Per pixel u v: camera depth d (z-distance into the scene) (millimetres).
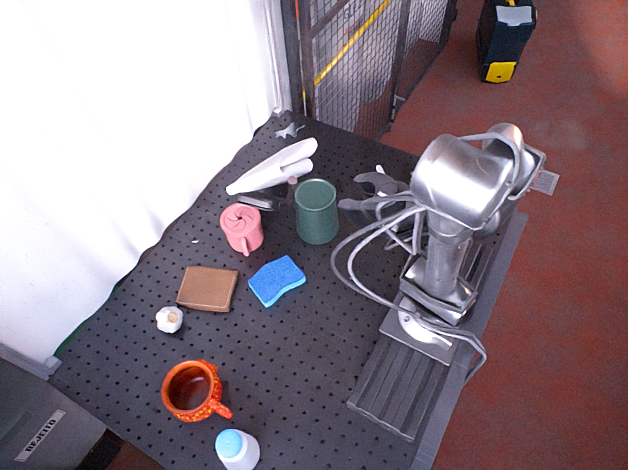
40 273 753
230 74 982
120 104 762
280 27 1235
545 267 1902
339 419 765
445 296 675
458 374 800
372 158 1102
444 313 696
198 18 841
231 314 886
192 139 966
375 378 761
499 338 1739
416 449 734
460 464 1504
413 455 729
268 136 1165
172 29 795
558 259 1920
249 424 768
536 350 1706
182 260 963
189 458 744
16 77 601
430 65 2635
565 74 2596
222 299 886
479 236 627
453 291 675
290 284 892
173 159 929
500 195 384
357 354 827
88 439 1513
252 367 824
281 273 901
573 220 2028
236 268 945
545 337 1732
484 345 1726
